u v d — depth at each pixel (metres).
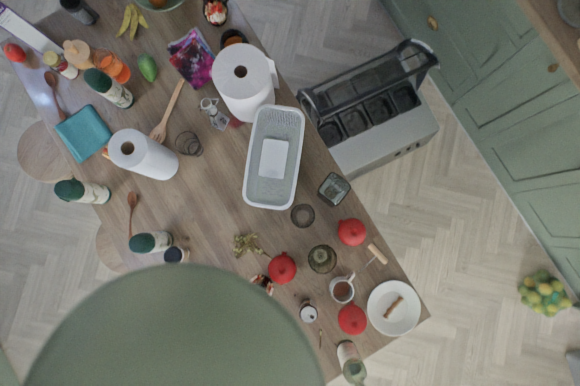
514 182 1.805
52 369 0.213
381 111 1.915
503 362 1.945
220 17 1.105
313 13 2.119
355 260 1.093
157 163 0.970
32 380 0.219
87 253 1.999
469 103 1.783
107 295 0.264
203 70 1.118
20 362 1.950
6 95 2.078
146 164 0.919
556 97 1.305
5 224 2.014
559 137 1.401
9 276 1.990
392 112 1.860
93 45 1.154
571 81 1.217
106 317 0.237
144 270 0.285
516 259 1.993
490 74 1.541
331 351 1.070
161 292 0.253
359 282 1.088
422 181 2.031
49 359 0.225
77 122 1.122
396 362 1.946
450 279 1.984
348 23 2.113
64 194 0.923
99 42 1.155
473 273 1.986
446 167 2.038
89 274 1.990
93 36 1.156
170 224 1.104
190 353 0.212
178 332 0.222
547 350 1.951
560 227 1.690
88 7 1.076
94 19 1.144
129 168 0.894
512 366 1.943
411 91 1.880
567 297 1.975
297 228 1.102
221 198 1.110
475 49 1.549
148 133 1.129
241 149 1.124
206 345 0.220
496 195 2.024
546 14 1.160
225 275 0.283
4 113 2.069
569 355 1.913
